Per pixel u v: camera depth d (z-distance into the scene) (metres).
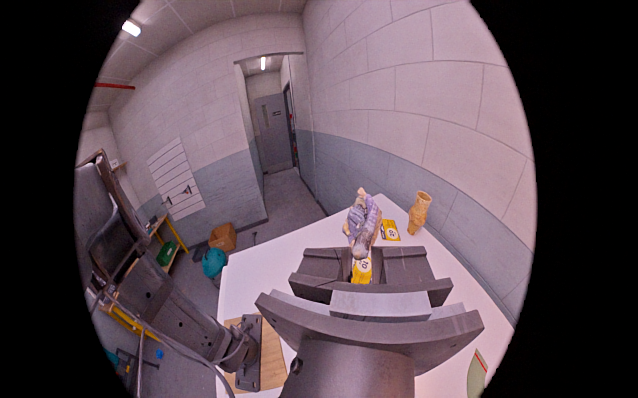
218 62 0.888
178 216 1.431
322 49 0.882
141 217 0.998
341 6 0.445
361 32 0.457
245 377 0.173
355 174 1.069
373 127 0.714
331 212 1.836
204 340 0.111
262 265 0.464
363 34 0.454
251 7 0.623
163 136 0.921
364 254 0.107
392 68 0.415
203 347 0.105
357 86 0.710
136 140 0.677
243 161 1.580
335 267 0.060
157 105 0.711
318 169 1.942
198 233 1.722
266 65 2.252
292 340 0.055
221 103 1.140
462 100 0.170
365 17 0.370
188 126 1.061
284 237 0.566
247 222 2.013
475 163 0.189
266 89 2.880
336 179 1.450
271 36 0.956
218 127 1.253
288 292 0.375
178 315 0.091
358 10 0.373
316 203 2.375
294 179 3.340
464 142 0.217
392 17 0.250
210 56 0.807
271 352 0.233
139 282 0.055
